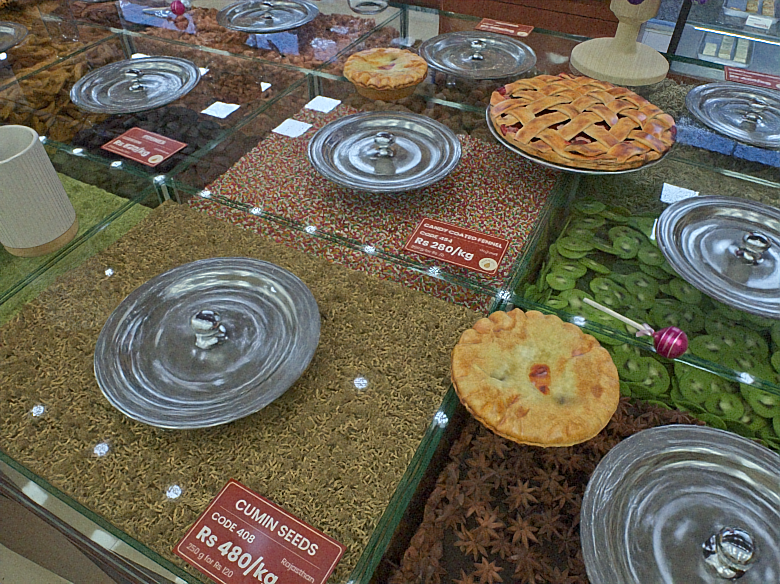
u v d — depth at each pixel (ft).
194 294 1.676
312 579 1.082
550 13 7.025
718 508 1.208
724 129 2.344
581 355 1.345
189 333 1.559
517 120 2.128
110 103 2.550
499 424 1.223
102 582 2.724
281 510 1.180
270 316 1.614
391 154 2.206
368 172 2.135
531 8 7.091
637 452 1.276
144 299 1.614
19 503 1.833
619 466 1.252
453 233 1.834
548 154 1.978
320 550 1.121
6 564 3.856
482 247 1.786
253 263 1.725
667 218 1.898
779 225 1.896
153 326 1.585
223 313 1.615
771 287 1.705
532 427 1.200
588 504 1.187
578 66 2.745
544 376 1.330
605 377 1.292
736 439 1.296
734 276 1.738
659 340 1.439
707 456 1.281
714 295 1.630
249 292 1.683
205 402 1.404
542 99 2.207
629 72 2.623
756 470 1.249
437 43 2.975
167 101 2.481
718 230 1.902
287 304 1.626
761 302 1.661
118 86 2.668
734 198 1.982
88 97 2.563
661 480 1.261
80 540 1.747
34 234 1.681
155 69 2.806
